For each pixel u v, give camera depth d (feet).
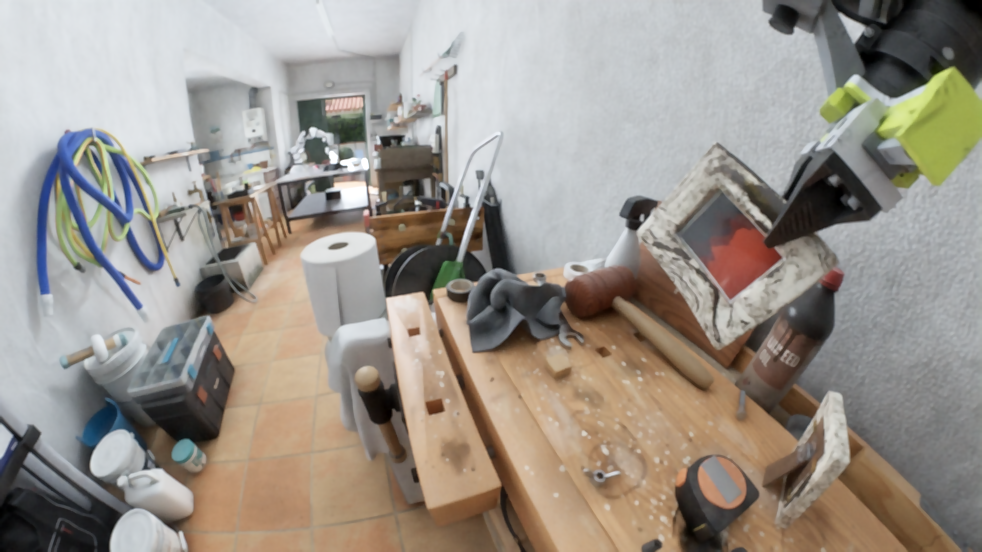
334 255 2.279
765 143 0.969
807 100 0.691
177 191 4.751
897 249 0.441
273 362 4.407
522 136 3.382
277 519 2.145
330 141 10.602
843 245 0.691
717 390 0.947
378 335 1.811
